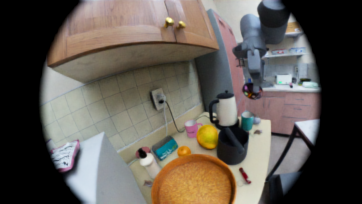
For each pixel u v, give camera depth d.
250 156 0.276
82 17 0.079
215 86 0.715
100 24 0.119
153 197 0.188
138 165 0.388
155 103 0.508
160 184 0.265
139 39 0.191
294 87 0.634
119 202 0.083
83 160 0.116
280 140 0.843
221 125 0.529
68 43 0.076
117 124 0.396
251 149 0.306
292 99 0.659
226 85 0.637
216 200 0.164
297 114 0.616
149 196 0.216
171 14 0.246
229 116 0.485
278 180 0.317
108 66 0.257
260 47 0.182
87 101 0.290
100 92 0.334
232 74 0.606
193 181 0.260
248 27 0.192
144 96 0.497
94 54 0.139
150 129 0.526
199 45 0.360
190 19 0.315
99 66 0.215
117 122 0.397
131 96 0.446
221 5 1.195
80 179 0.065
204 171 0.293
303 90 0.490
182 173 0.309
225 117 0.497
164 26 0.233
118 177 0.164
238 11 1.047
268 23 0.117
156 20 0.215
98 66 0.211
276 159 0.641
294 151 0.530
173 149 0.460
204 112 0.852
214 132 0.402
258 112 1.156
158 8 0.209
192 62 0.748
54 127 0.155
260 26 0.169
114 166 0.191
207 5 1.020
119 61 0.264
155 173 0.293
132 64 0.368
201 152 0.409
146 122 0.509
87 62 0.149
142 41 0.198
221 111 0.508
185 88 0.704
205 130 0.415
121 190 0.126
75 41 0.087
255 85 0.201
